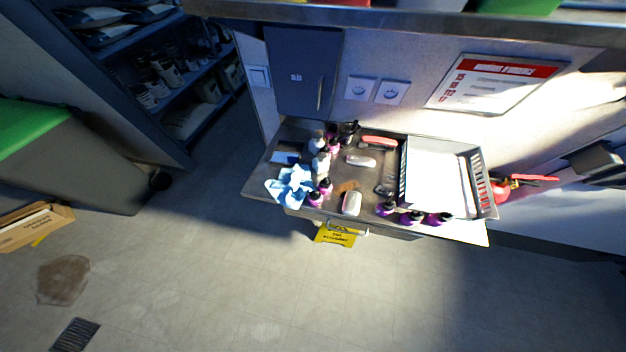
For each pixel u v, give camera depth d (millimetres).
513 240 1238
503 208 920
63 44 833
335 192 658
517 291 1252
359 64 557
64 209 1540
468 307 1205
